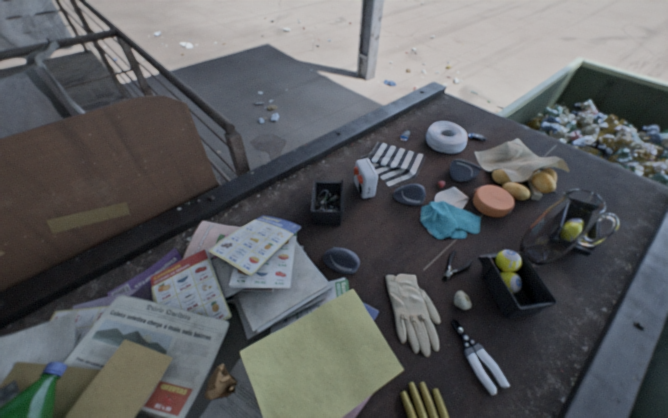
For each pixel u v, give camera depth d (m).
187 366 0.636
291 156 1.182
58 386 0.573
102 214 0.858
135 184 0.875
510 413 0.646
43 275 0.820
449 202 1.062
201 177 1.014
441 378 0.690
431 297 0.824
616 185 1.138
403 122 1.420
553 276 0.872
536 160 1.116
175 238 0.951
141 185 0.889
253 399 0.599
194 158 0.954
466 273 0.876
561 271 0.883
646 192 1.113
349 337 0.648
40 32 3.664
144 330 0.660
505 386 0.668
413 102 1.479
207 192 1.042
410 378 0.690
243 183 1.075
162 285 0.740
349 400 0.592
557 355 0.726
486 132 1.370
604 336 0.728
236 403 0.603
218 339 0.657
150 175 0.890
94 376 0.587
